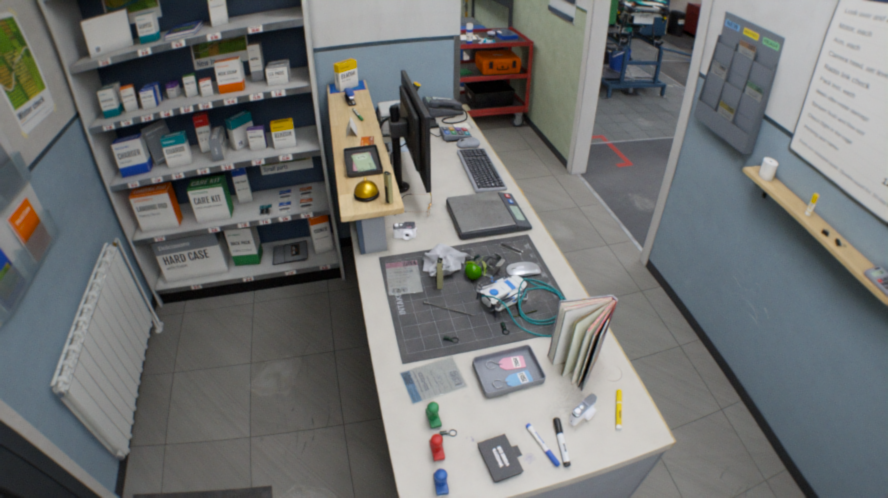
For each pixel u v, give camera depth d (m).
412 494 1.028
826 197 1.565
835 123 1.450
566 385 1.264
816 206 1.624
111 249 2.051
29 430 1.285
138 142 2.137
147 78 2.163
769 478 1.817
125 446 1.769
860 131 1.351
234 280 2.723
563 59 3.646
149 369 2.334
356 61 2.346
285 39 2.264
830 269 1.583
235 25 1.956
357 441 2.091
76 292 1.779
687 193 2.493
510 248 1.707
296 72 2.309
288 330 2.604
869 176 1.345
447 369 1.310
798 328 1.782
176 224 2.464
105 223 2.164
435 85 2.646
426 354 1.347
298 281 2.877
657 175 3.902
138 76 2.140
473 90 4.605
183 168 2.264
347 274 2.963
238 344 2.512
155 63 2.131
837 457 1.561
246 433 2.089
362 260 1.663
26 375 1.328
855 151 1.385
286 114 2.512
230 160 2.308
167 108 2.042
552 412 1.199
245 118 2.350
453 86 2.673
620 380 1.269
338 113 2.168
